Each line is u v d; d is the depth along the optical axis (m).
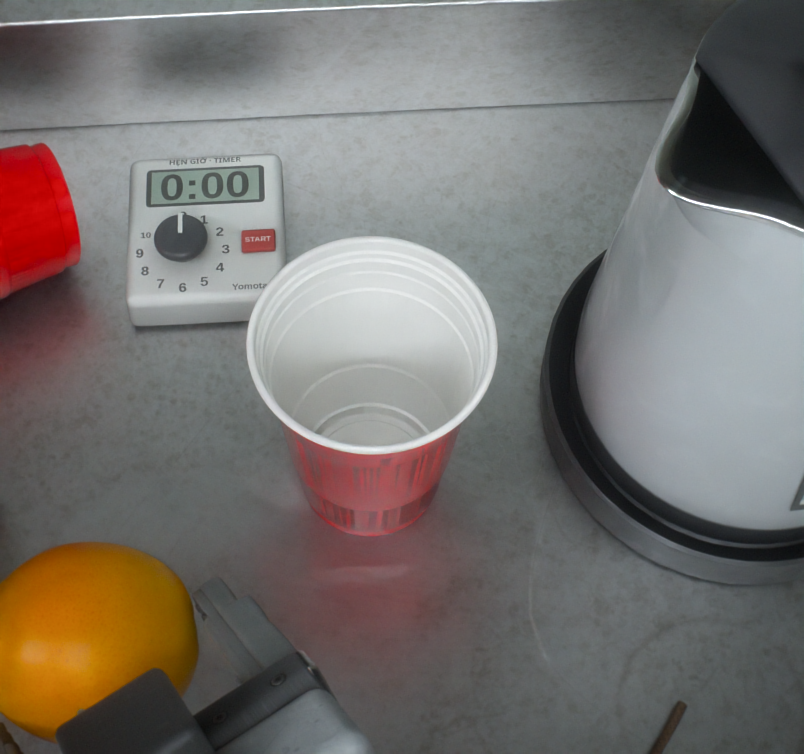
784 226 0.477
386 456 0.545
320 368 0.631
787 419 0.544
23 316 0.693
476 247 0.725
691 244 0.513
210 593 0.444
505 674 0.597
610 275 0.595
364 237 0.585
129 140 0.758
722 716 0.588
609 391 0.604
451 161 0.756
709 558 0.607
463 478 0.650
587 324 0.627
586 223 0.736
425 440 0.533
